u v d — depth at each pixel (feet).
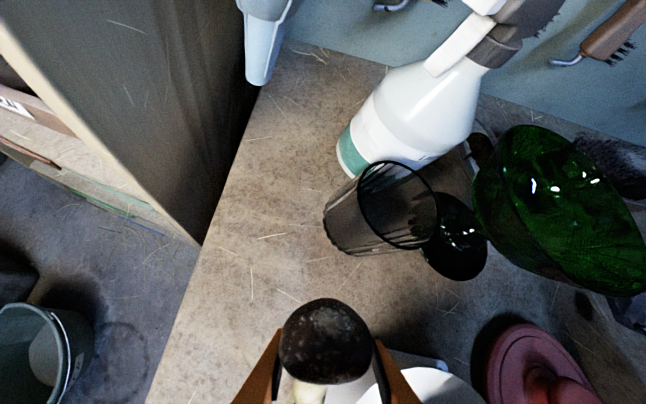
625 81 0.941
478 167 1.006
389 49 1.277
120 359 2.304
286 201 0.865
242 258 0.743
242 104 2.170
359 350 0.269
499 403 0.481
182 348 0.590
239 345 0.606
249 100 2.093
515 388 0.498
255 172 0.923
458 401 0.386
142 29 0.483
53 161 0.958
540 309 0.667
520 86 1.179
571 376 0.511
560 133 1.166
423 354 0.605
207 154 1.360
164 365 0.561
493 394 0.495
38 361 2.131
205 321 0.634
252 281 0.707
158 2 0.509
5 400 1.637
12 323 1.922
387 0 1.090
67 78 0.338
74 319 2.239
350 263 0.755
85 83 0.375
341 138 0.960
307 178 0.924
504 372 0.523
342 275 0.732
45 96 0.346
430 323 0.655
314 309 0.319
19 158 1.795
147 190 0.714
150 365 2.309
